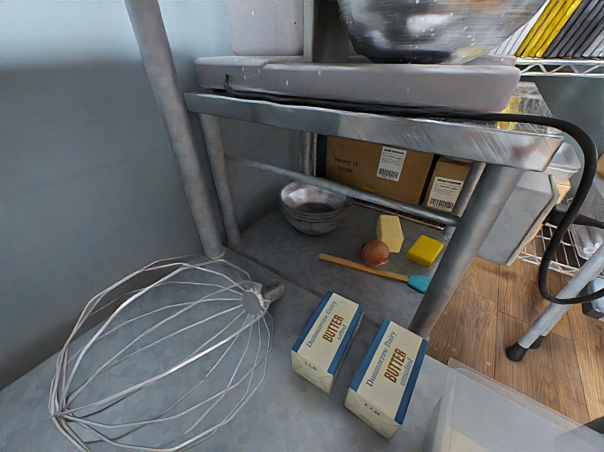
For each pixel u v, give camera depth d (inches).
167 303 18.58
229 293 19.22
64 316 19.87
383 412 10.80
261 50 20.15
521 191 11.58
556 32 20.88
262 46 19.90
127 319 17.55
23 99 14.31
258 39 19.79
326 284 25.01
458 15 11.98
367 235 31.27
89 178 18.16
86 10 15.18
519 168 10.42
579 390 23.70
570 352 26.59
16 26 13.25
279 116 16.04
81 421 7.56
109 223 20.29
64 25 14.65
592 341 27.51
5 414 13.09
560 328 28.82
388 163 35.77
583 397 23.23
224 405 13.22
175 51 20.04
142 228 22.73
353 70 13.58
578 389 23.77
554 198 11.06
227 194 25.91
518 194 11.70
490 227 12.90
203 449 11.79
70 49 15.18
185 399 13.48
